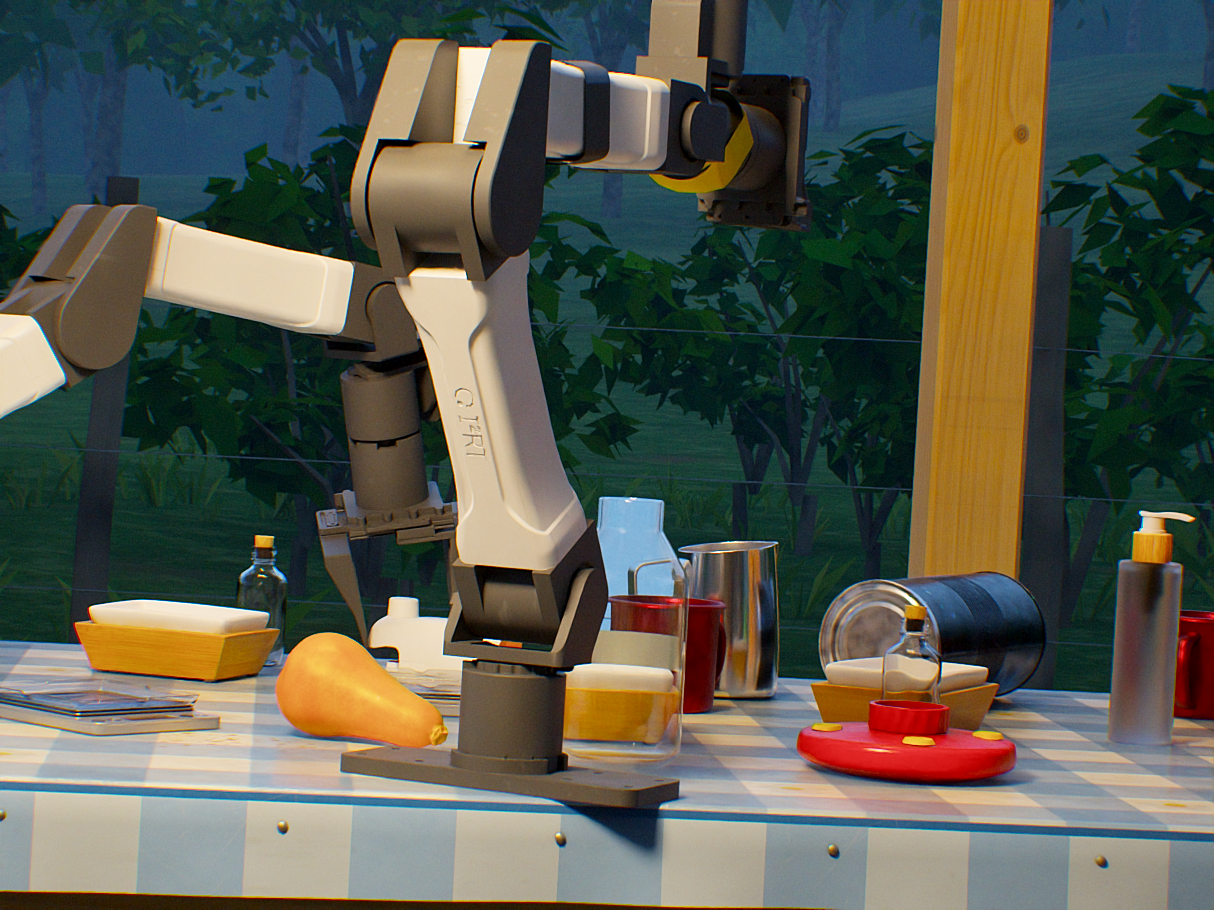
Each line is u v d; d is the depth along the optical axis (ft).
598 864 6.351
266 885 6.279
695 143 6.803
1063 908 6.441
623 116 6.610
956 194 10.233
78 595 25.732
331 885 6.293
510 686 6.421
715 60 6.971
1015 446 10.278
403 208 6.098
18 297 7.865
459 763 6.462
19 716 7.073
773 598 8.433
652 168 6.728
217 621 8.033
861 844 6.408
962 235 10.240
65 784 6.255
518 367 6.297
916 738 6.898
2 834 6.231
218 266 8.026
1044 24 10.245
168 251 7.920
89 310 7.741
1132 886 6.459
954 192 10.233
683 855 6.367
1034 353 26.036
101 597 25.776
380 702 6.986
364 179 6.133
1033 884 6.439
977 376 10.259
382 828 6.310
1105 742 7.890
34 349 7.705
